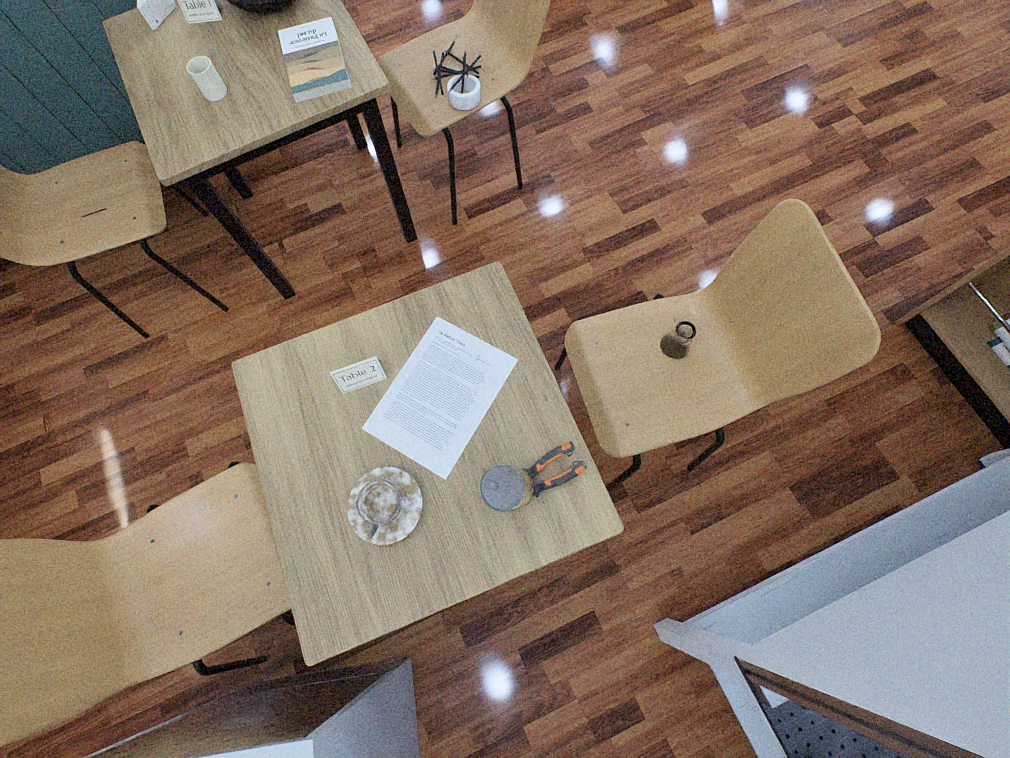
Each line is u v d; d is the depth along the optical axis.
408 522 1.043
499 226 2.134
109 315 2.098
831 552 1.465
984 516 1.474
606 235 2.095
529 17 1.655
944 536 1.463
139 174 1.743
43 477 1.901
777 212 1.202
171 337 2.053
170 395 1.976
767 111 2.246
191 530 1.364
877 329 1.042
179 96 1.451
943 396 1.823
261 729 0.972
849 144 2.171
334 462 1.103
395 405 1.135
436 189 2.207
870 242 2.025
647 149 2.216
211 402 1.958
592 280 2.035
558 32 2.451
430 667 1.641
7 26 1.643
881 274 1.980
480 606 1.689
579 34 2.441
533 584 1.701
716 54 2.360
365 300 2.059
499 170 2.221
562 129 2.272
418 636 1.671
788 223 1.180
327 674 1.532
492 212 2.157
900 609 0.830
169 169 1.372
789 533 1.709
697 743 1.542
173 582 1.326
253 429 1.136
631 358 1.449
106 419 1.959
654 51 2.385
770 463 1.782
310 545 1.053
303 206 2.215
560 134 2.264
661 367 1.436
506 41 1.794
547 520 1.044
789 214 1.174
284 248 2.154
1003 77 2.239
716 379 1.418
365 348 1.182
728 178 2.150
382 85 1.425
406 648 1.662
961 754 0.489
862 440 1.791
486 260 2.087
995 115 2.180
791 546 1.697
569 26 2.460
